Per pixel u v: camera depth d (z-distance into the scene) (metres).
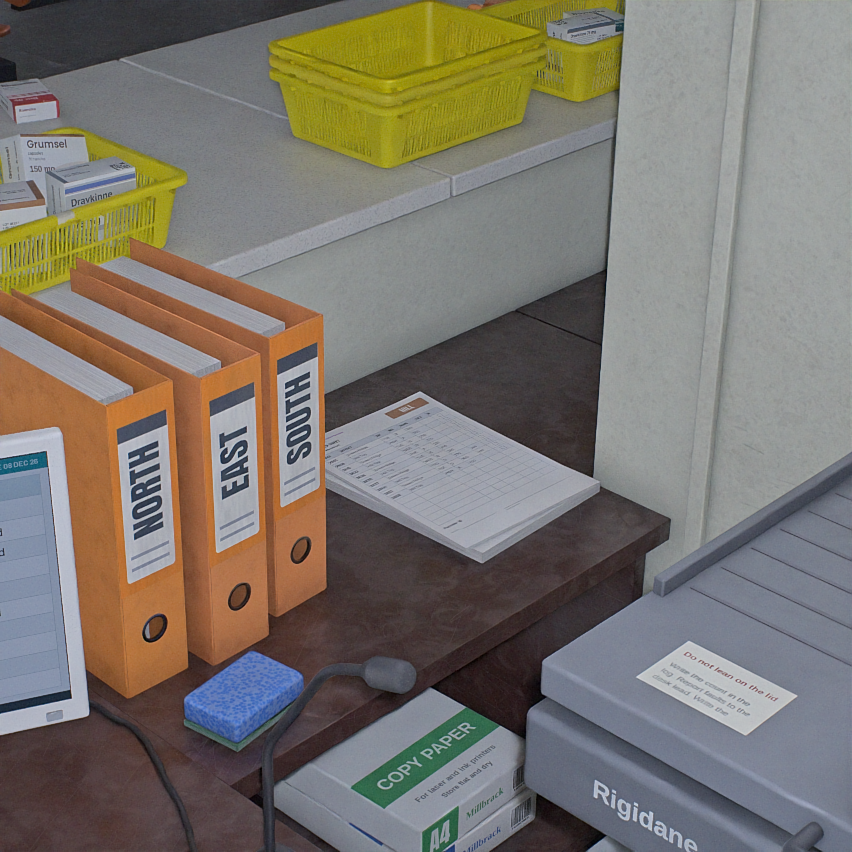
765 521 1.414
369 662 1.325
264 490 1.833
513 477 2.121
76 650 1.531
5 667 1.512
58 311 1.792
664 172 1.924
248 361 1.708
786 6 1.752
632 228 1.980
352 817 2.174
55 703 1.545
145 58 2.731
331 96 2.325
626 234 1.989
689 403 2.008
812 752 1.183
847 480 1.491
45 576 1.490
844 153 1.763
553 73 2.583
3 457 1.434
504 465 2.145
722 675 1.254
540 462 2.152
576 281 2.662
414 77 2.276
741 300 1.910
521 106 2.480
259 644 1.854
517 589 1.948
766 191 1.841
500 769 2.190
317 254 2.244
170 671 1.801
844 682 1.250
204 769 1.680
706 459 2.002
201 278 1.898
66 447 1.693
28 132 2.440
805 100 1.773
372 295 2.345
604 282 2.654
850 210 1.780
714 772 1.185
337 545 2.020
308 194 2.258
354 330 2.343
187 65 2.705
